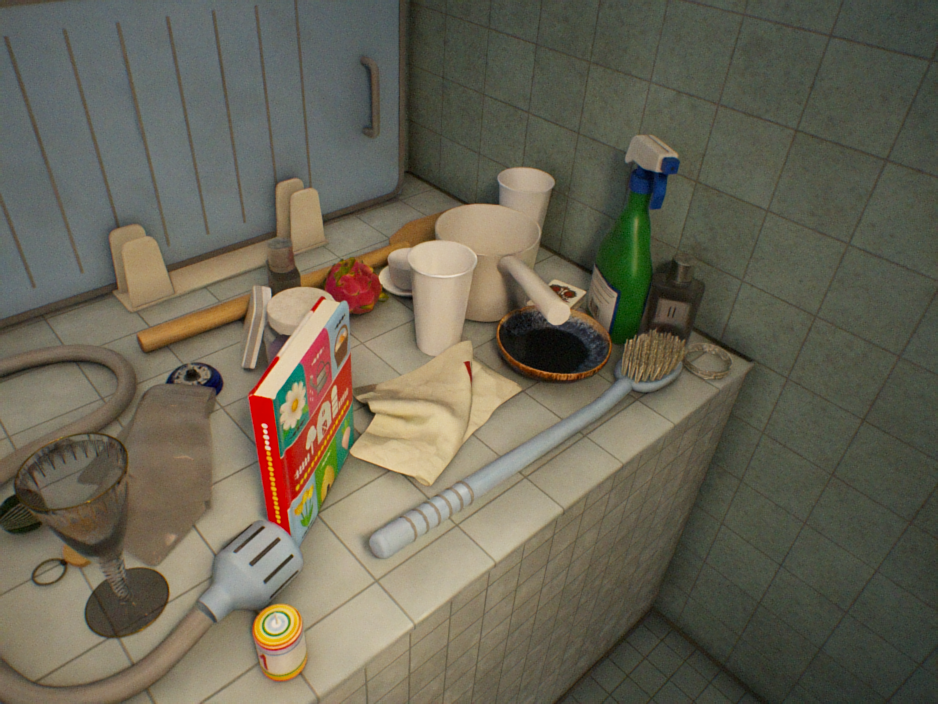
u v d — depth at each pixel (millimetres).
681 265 922
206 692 586
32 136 856
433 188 1362
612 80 982
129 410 841
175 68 930
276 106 1056
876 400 874
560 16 1006
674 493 1057
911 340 815
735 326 986
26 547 686
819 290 875
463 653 786
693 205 962
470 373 886
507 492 772
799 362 933
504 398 892
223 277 1068
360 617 646
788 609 1112
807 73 789
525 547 753
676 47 893
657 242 1031
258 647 570
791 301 908
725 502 1125
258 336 876
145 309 1003
